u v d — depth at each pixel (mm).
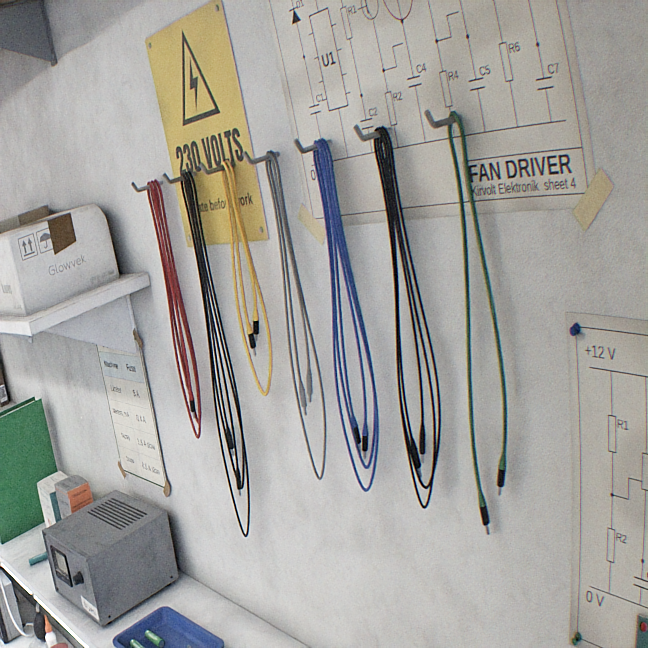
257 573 1265
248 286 1071
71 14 1301
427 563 869
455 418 769
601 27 467
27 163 1683
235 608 1346
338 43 768
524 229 616
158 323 1349
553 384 630
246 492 1231
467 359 712
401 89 707
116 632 1415
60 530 1559
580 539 634
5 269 1351
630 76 455
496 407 709
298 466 1078
